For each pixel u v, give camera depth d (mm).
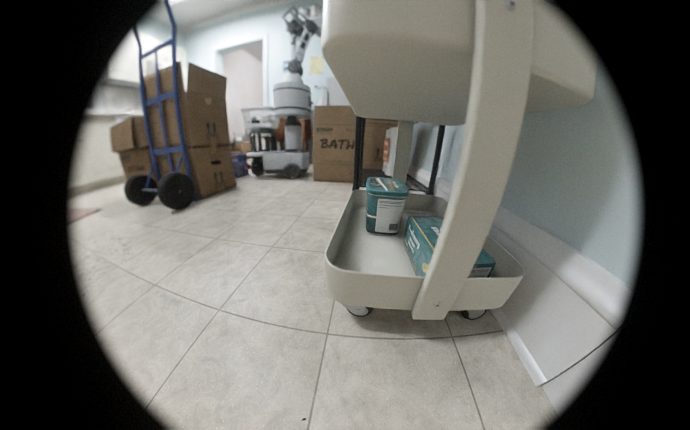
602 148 113
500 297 196
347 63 147
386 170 944
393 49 115
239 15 1657
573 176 159
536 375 141
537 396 121
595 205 127
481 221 138
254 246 455
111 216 509
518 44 76
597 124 115
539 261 196
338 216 693
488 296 196
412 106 299
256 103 3788
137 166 746
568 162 165
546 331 157
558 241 175
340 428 126
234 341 207
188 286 283
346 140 1212
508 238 271
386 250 356
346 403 153
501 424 107
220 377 153
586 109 125
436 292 180
